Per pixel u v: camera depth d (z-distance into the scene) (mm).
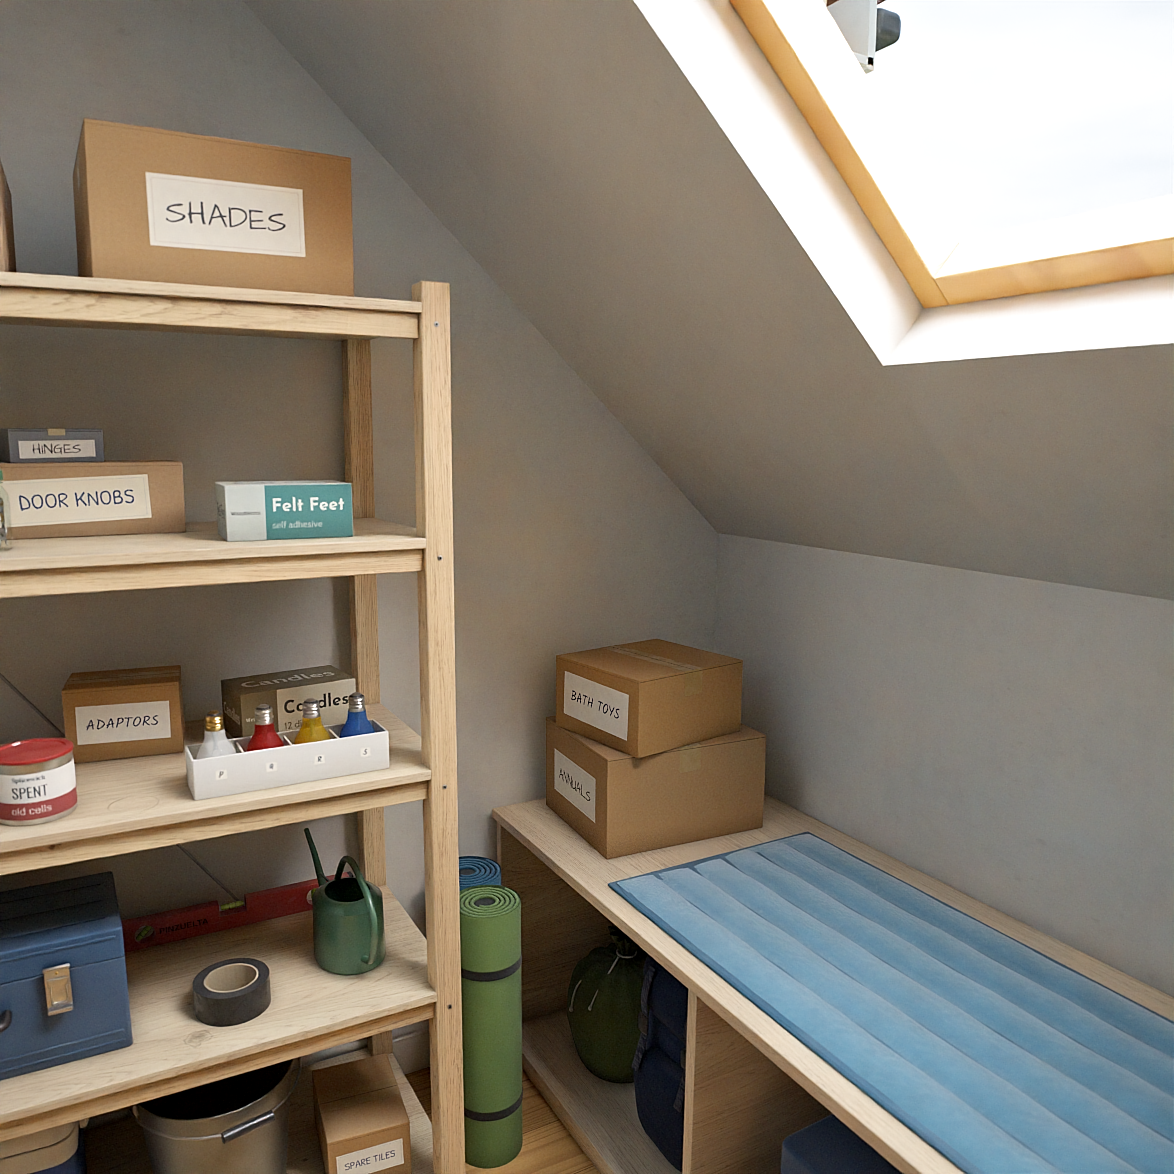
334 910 1538
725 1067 1435
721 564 2224
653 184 1284
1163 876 1342
